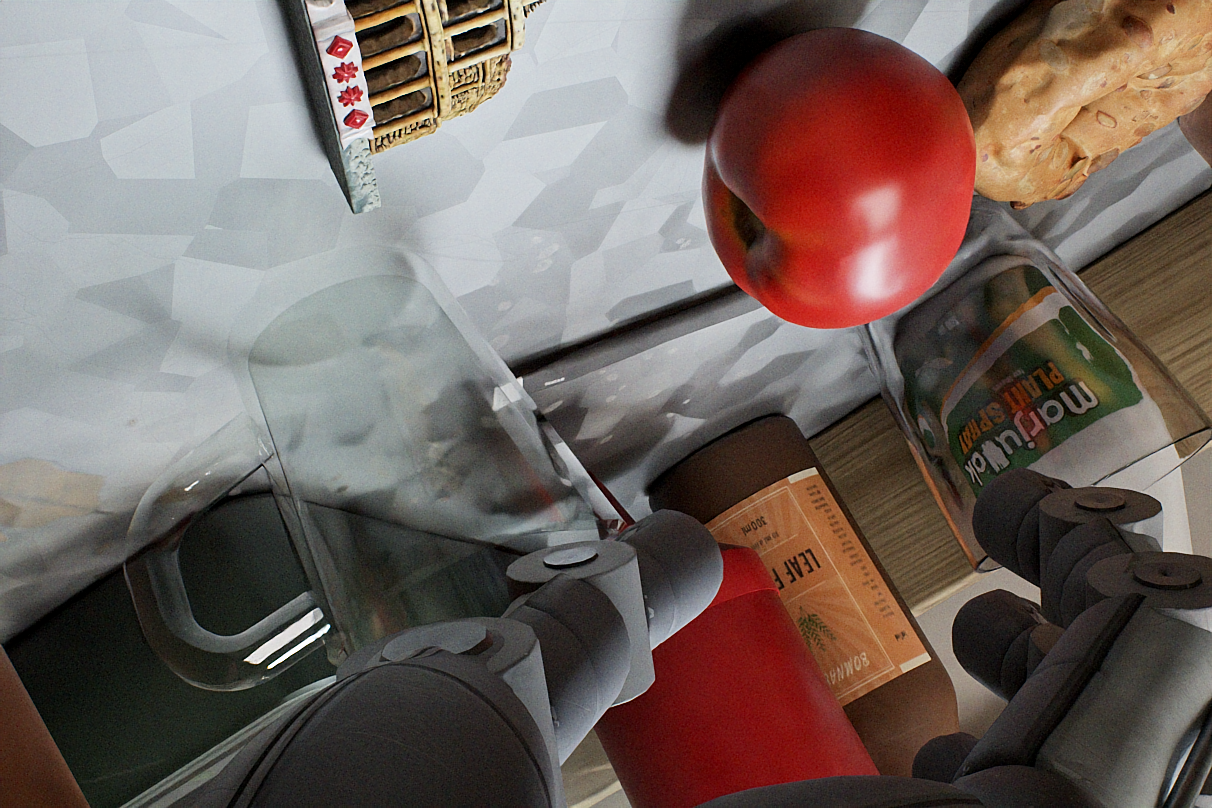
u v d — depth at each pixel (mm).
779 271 260
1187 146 459
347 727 96
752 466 483
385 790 91
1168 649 124
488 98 234
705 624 390
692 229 330
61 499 296
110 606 335
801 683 391
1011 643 184
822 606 461
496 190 271
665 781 381
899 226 245
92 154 206
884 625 458
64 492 294
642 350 363
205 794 95
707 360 417
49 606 342
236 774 94
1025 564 169
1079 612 144
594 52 246
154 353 263
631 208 306
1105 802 101
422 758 95
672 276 349
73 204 214
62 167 205
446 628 136
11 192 205
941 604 571
